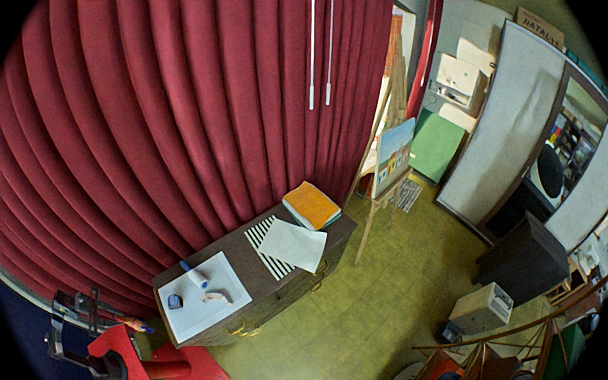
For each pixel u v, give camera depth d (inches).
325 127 42.59
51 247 9.55
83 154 12.53
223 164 31.03
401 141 39.19
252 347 39.26
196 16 13.33
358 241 65.18
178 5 11.78
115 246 20.85
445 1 35.04
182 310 23.56
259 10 17.80
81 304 5.75
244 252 32.88
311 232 34.90
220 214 37.11
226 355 36.44
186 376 28.25
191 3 11.73
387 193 41.03
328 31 26.73
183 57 16.38
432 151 80.03
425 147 82.52
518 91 25.36
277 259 31.90
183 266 28.76
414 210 74.67
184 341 19.62
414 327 40.59
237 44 19.85
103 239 19.76
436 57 54.64
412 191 83.08
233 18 16.71
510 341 21.71
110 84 11.35
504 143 38.52
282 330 43.62
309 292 52.36
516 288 29.15
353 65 35.87
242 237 35.22
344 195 77.87
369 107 52.13
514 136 33.76
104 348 11.94
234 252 32.78
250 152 34.02
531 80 18.62
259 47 22.51
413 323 41.63
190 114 21.12
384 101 35.94
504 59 24.06
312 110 37.05
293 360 36.99
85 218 14.76
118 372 9.41
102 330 20.64
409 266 56.35
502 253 37.08
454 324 34.44
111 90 11.87
